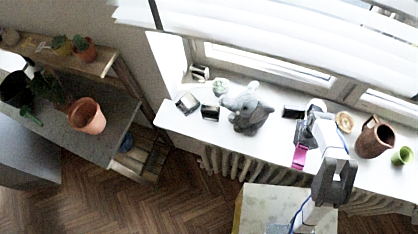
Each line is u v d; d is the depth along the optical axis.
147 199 1.695
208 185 1.717
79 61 0.797
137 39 0.745
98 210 1.670
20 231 1.592
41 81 0.884
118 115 1.047
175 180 1.750
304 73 0.967
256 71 1.031
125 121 1.030
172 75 1.001
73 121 0.935
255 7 0.418
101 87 1.126
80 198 1.717
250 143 0.977
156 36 0.764
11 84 1.120
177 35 0.553
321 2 0.358
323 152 0.589
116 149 0.977
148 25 0.567
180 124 1.038
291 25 0.445
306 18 0.399
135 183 1.755
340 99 1.000
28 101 1.107
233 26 0.510
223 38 0.527
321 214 0.575
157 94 1.094
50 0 0.684
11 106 1.131
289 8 0.414
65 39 0.796
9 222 1.627
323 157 0.579
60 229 1.604
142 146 1.388
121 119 1.036
